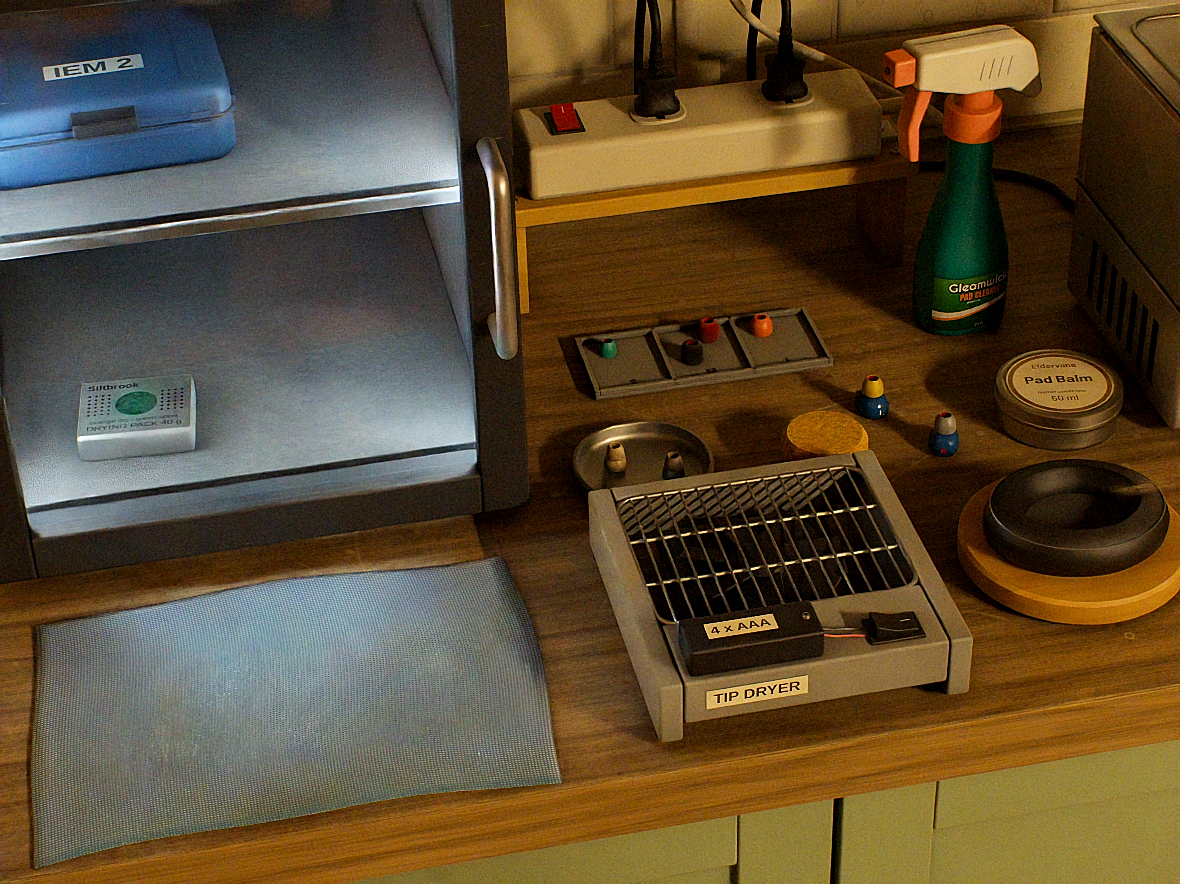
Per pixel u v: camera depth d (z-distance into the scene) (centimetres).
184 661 121.7
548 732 116.5
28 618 125.0
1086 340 143.9
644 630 116.6
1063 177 160.1
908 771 117.7
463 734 116.6
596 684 119.5
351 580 126.6
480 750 115.6
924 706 117.6
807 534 122.5
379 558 128.3
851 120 145.4
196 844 111.1
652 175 144.6
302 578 126.9
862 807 121.3
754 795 116.4
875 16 159.6
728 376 141.0
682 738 116.1
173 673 120.9
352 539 129.8
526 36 155.1
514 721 117.2
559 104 144.9
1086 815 125.9
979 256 141.6
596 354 143.5
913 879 125.1
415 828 112.9
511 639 122.3
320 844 112.2
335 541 129.7
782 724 116.8
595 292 149.8
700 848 120.5
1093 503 126.2
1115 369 141.2
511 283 116.7
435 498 127.7
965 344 143.9
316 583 126.5
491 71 114.3
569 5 154.5
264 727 117.5
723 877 122.8
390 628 123.4
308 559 128.4
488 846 114.6
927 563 120.3
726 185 145.4
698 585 119.5
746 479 126.5
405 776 114.3
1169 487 131.6
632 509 124.7
